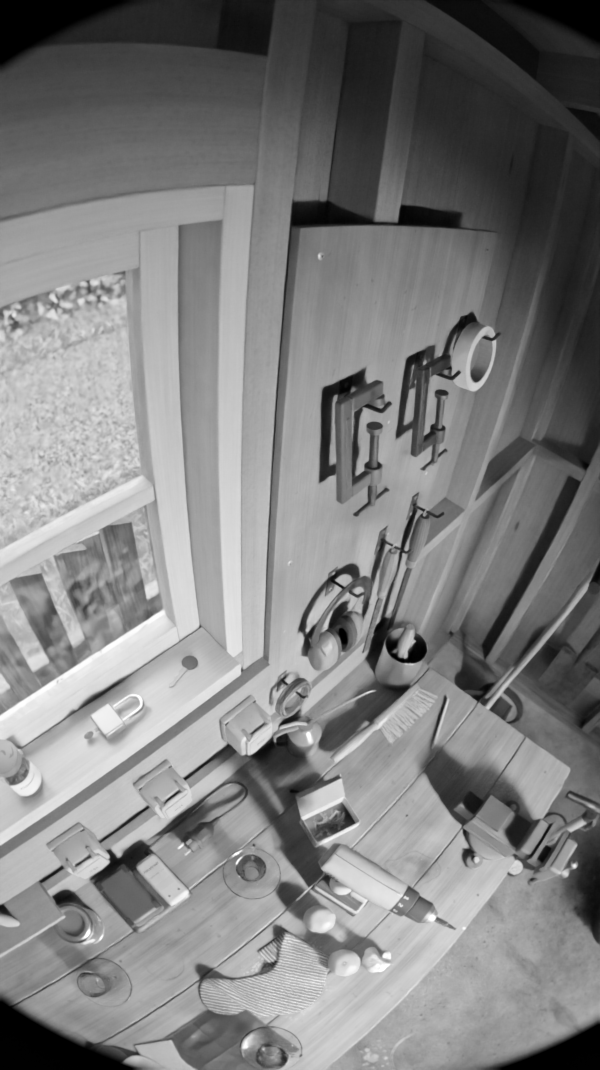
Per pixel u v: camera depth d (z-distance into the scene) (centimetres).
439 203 62.0
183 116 24.8
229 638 69.5
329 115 39.8
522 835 82.3
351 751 101.8
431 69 43.1
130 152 24.2
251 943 69.8
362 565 89.4
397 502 86.3
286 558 67.2
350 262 44.9
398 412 69.2
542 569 181.2
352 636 88.3
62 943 61.5
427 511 90.5
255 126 29.2
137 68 19.8
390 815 93.2
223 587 61.7
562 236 104.6
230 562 59.9
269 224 36.7
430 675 120.8
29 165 19.9
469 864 83.9
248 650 76.1
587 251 115.5
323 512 68.2
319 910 72.9
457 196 64.0
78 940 58.6
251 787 95.4
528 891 145.5
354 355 54.2
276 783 96.8
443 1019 106.1
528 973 117.8
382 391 55.8
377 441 60.1
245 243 36.2
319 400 54.0
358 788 97.6
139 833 78.3
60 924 60.2
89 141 21.6
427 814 93.7
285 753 102.3
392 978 65.5
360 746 105.2
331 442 60.4
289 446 54.4
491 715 113.0
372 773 100.4
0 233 21.4
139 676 65.7
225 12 23.8
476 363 74.4
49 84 16.7
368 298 50.2
